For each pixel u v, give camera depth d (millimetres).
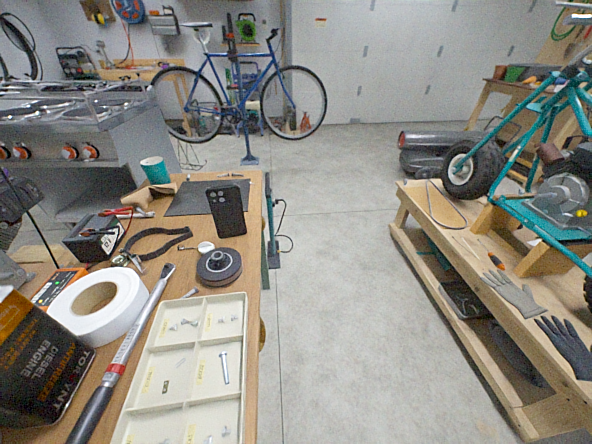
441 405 1015
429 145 2419
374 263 1647
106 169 2132
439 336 1248
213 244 652
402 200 1618
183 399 371
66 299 456
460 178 1399
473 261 1068
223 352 412
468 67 3850
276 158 3048
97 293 497
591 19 631
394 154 3158
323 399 1031
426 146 2429
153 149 1721
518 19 3506
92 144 1340
